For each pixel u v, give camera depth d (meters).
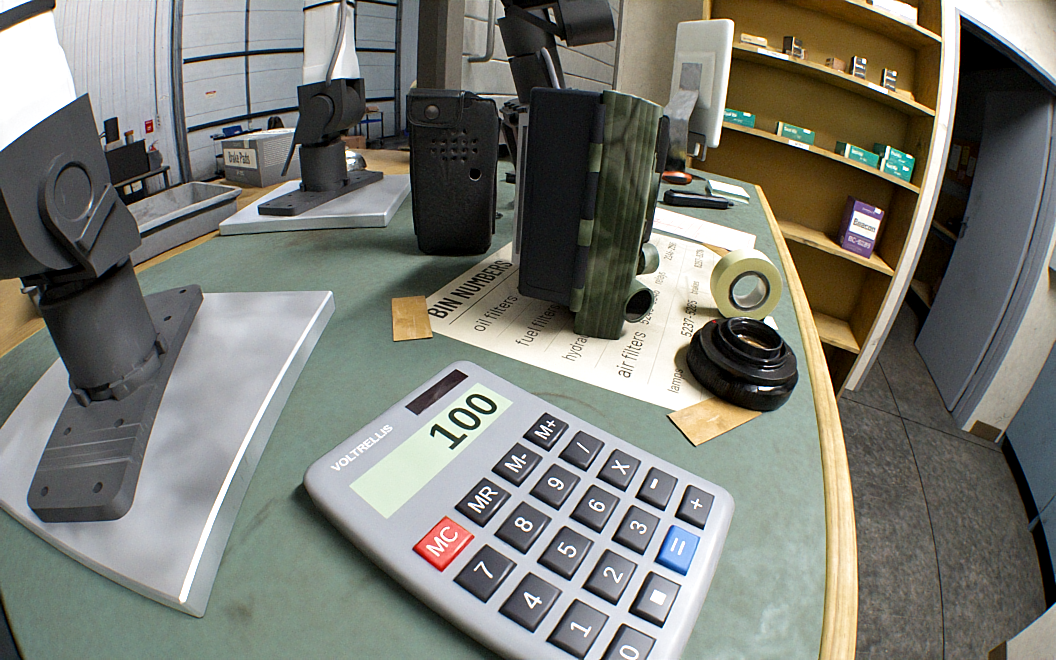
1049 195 0.652
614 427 0.192
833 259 1.493
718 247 0.434
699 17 1.315
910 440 1.335
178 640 0.077
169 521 0.103
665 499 0.138
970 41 1.247
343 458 0.142
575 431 0.168
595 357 0.240
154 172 1.860
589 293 0.244
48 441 0.099
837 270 1.502
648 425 0.194
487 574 0.110
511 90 0.825
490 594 0.105
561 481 0.143
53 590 0.061
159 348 0.168
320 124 0.407
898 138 1.097
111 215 0.114
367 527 0.120
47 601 0.054
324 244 0.377
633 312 0.250
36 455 0.098
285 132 0.624
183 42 3.954
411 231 0.413
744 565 0.125
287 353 0.199
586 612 0.101
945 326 1.714
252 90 5.581
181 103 4.463
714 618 0.108
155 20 3.303
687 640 0.095
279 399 0.180
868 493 1.125
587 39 0.366
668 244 0.425
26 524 0.070
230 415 0.155
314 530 0.132
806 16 1.072
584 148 0.204
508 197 0.548
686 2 1.304
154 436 0.135
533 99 0.199
